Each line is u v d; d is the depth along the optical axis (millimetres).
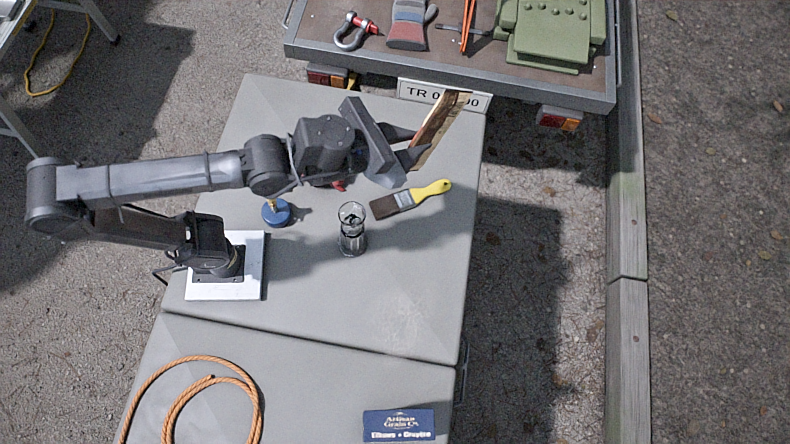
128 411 894
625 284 1726
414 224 1079
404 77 1462
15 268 1745
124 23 2207
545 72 1430
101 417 1571
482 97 1472
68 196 612
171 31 2201
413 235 1069
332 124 677
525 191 1976
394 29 1425
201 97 2071
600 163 2047
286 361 953
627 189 1873
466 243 1068
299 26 1448
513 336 1747
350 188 1105
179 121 2019
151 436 887
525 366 1708
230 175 671
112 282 1745
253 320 980
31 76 2070
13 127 1669
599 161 2051
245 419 908
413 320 997
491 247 1875
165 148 1967
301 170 699
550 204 1960
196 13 2250
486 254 1863
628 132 1977
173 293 992
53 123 1986
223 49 2175
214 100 2068
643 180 1894
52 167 626
